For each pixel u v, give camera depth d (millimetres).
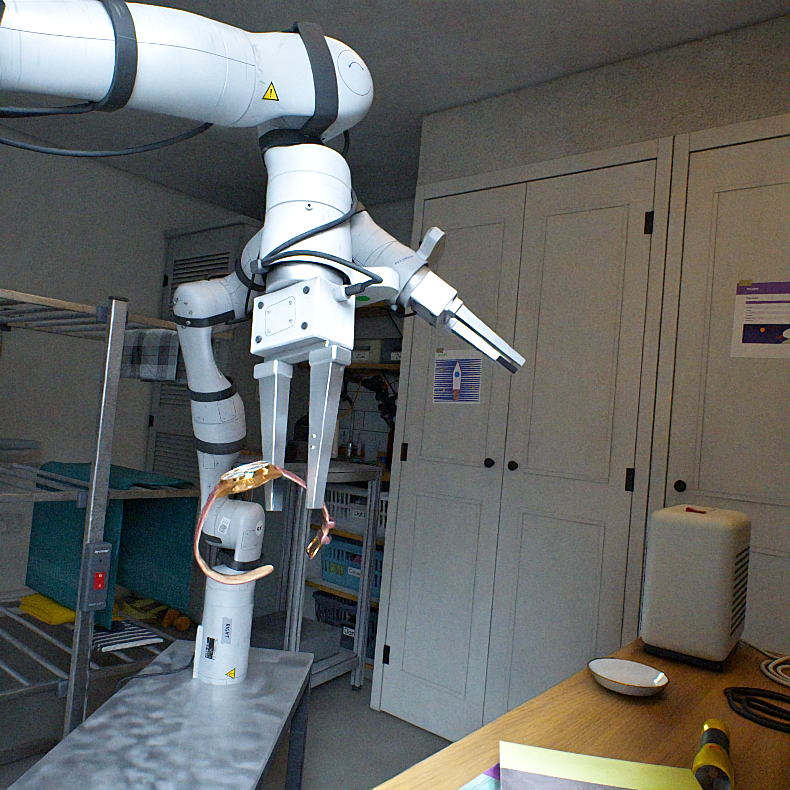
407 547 2529
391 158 3126
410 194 3592
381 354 3376
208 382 1127
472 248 2460
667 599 961
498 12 1965
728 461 1854
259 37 500
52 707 2338
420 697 2433
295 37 521
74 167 3409
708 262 1933
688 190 1987
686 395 1940
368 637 2980
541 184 2302
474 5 1943
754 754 682
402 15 2021
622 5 1883
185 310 1086
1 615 3219
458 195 2522
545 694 794
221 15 2102
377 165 3226
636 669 872
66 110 450
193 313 1080
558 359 2205
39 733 2151
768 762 667
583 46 2098
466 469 2394
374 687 2566
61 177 3361
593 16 1944
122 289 3638
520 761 552
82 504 1408
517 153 2373
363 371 3641
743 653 1026
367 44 2194
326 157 532
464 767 605
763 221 1851
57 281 3369
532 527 2211
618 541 2028
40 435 3338
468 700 2306
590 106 2211
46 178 3305
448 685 2362
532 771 537
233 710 1113
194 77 454
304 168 524
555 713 742
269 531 3259
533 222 2309
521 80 2333
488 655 2281
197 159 3354
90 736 985
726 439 1862
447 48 2176
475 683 2295
